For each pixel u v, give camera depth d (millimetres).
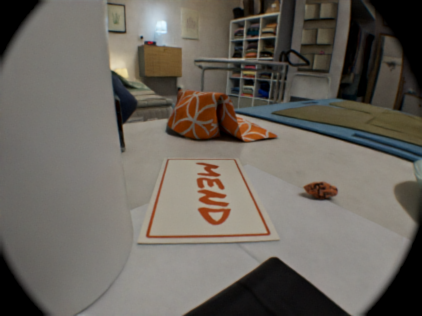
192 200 129
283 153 216
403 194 140
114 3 2542
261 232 105
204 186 145
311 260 89
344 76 2251
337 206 128
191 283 79
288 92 2173
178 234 102
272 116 367
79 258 58
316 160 201
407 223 108
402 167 190
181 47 3443
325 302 66
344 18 1577
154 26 3020
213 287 77
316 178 165
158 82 3400
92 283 64
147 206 124
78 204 55
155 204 124
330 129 297
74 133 50
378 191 146
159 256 90
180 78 3643
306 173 173
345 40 1633
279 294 70
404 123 323
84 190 56
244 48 3603
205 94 235
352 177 168
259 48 3361
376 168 186
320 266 86
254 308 65
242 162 191
